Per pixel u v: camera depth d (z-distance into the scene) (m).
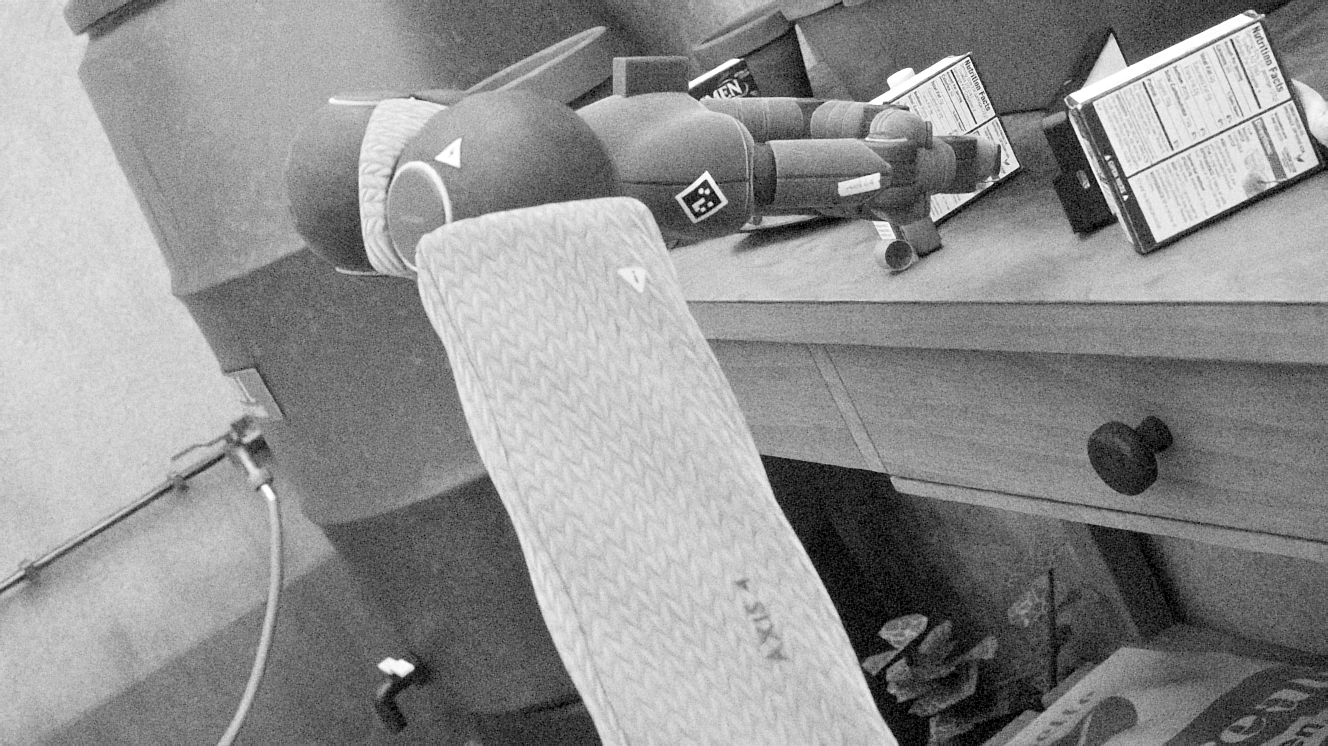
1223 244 0.823
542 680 2.062
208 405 2.938
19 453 2.826
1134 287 0.827
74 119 2.846
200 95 1.901
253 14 1.867
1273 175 0.846
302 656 3.004
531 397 0.686
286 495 2.991
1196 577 1.899
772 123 0.918
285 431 2.053
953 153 0.888
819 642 0.651
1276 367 0.795
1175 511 0.913
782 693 0.632
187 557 2.931
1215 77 0.836
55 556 2.816
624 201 0.736
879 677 2.190
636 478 0.665
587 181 0.734
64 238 2.845
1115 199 0.855
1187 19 1.122
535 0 1.972
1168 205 0.850
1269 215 0.829
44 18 2.825
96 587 2.876
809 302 1.065
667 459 0.667
